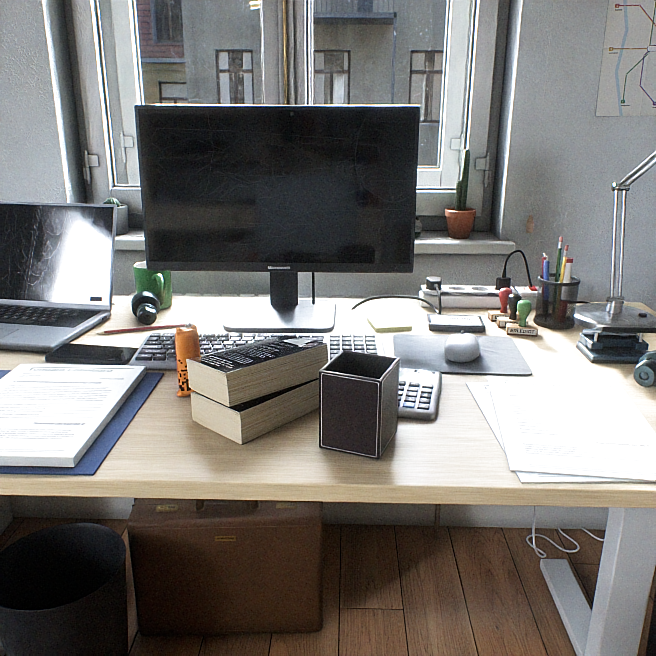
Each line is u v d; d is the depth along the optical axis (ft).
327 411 2.703
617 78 4.940
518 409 3.123
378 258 4.210
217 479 2.542
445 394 3.314
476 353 3.655
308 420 3.028
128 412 3.075
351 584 5.469
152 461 2.669
